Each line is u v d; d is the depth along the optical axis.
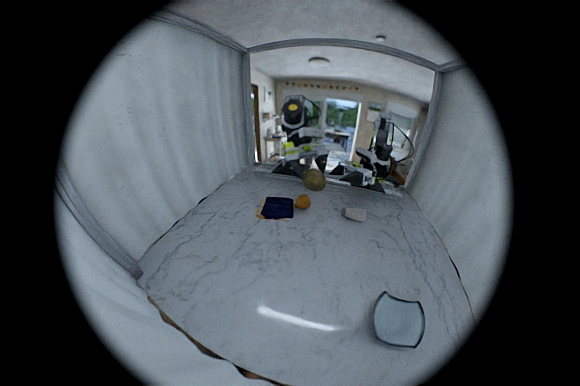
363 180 0.355
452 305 0.166
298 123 0.374
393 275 0.321
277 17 0.619
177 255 0.379
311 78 2.788
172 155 0.435
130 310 0.115
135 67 0.154
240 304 0.281
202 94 0.473
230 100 0.671
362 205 0.637
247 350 0.189
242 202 0.651
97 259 0.120
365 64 1.409
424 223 0.501
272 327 0.239
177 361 0.084
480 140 0.174
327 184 0.788
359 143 3.500
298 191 0.740
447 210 0.385
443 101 0.336
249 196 0.696
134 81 0.179
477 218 0.209
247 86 0.703
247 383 0.113
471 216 0.242
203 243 0.437
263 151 3.495
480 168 0.195
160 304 0.231
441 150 0.429
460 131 0.276
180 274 0.324
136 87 0.196
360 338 0.197
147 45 0.140
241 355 0.177
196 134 0.520
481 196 0.197
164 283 0.286
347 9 0.398
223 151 0.745
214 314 0.249
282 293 0.313
